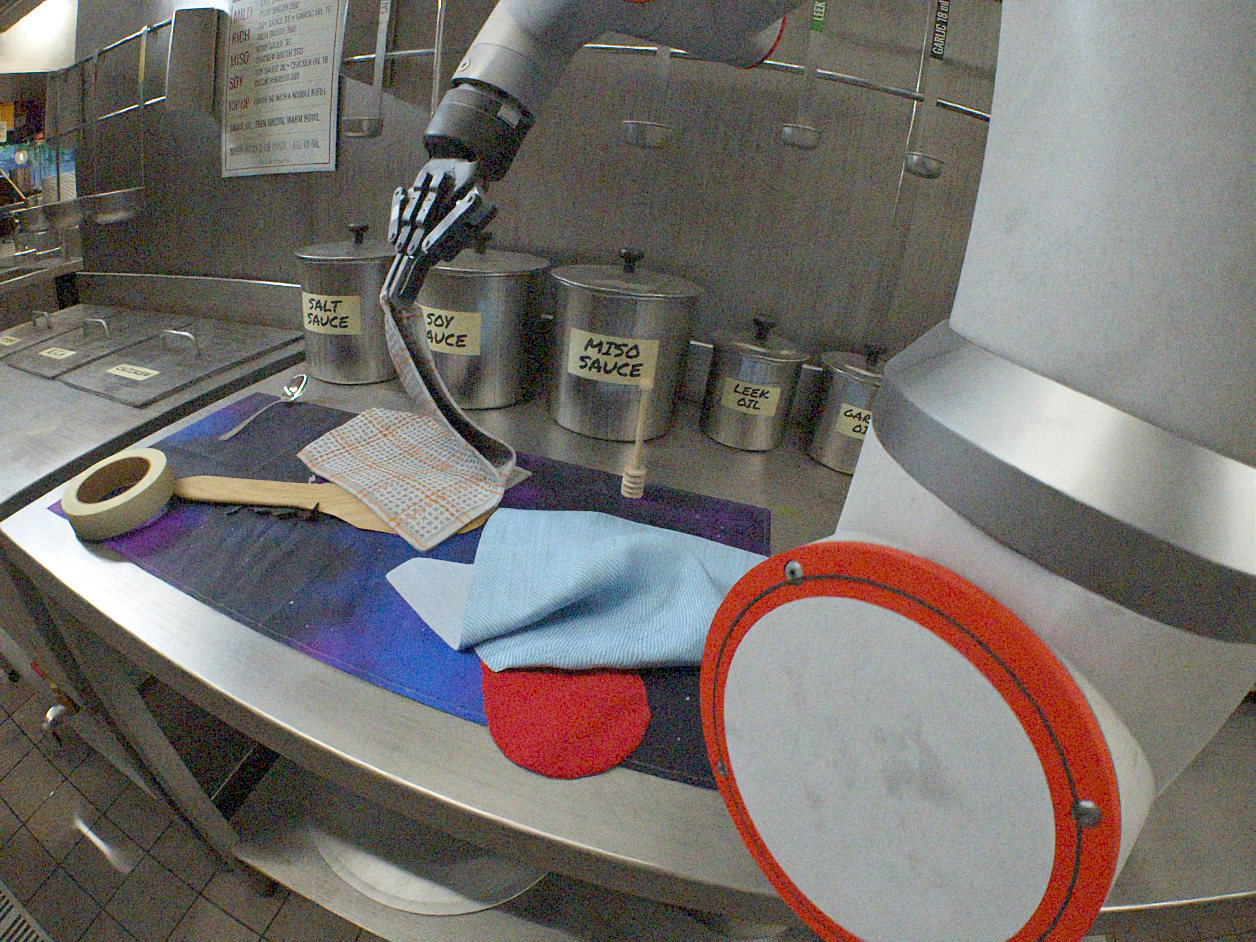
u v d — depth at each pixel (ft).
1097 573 0.212
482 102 1.184
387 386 2.192
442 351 1.955
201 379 2.066
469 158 1.241
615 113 2.033
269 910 2.253
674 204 2.152
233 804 2.761
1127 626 0.205
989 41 1.509
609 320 1.756
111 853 2.157
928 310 2.068
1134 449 0.204
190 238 2.807
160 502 1.226
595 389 1.877
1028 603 0.245
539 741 0.881
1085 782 0.203
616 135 2.074
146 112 2.464
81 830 2.185
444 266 1.809
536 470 1.717
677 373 1.950
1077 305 0.228
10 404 1.672
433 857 2.220
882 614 0.319
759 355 1.840
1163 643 0.194
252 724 0.864
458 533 1.381
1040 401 0.245
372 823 2.307
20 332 2.498
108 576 1.020
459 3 1.922
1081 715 0.208
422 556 1.288
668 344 1.841
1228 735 0.871
